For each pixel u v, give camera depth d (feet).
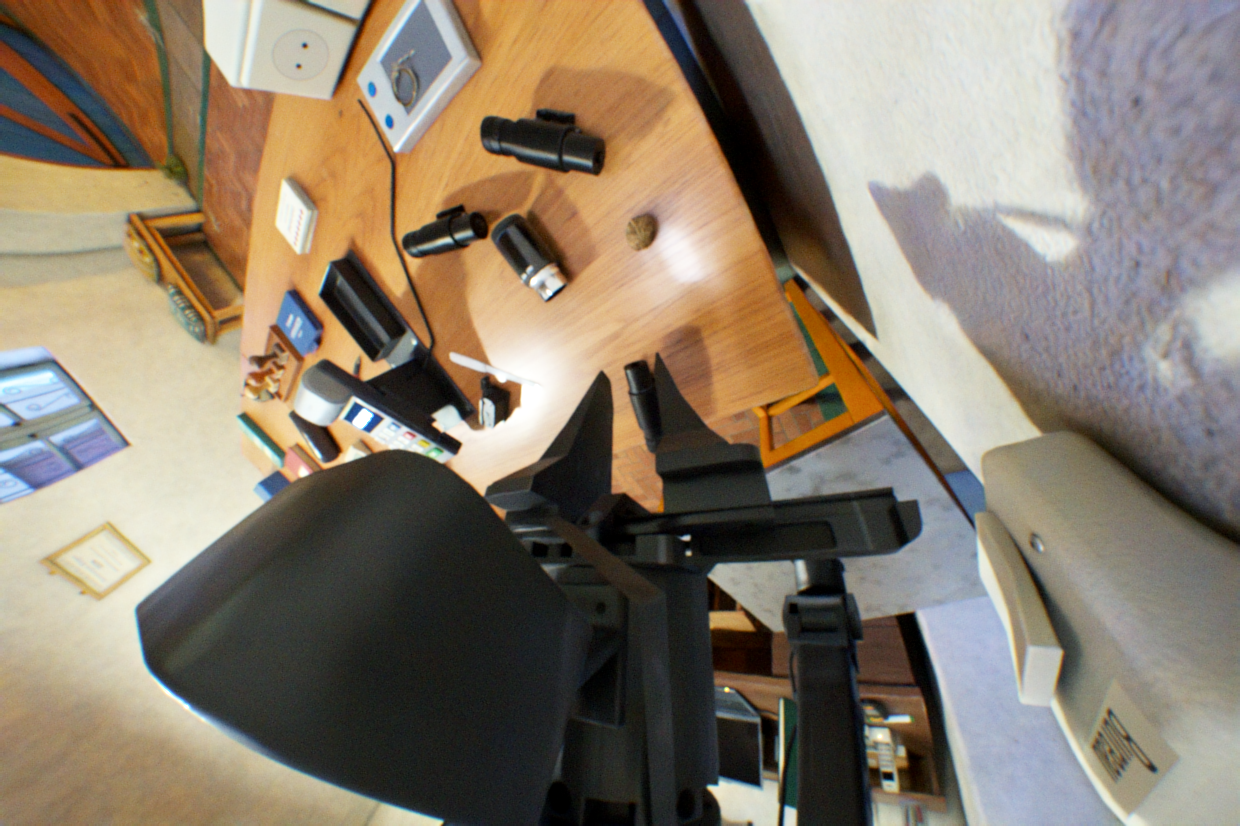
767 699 3.423
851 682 0.871
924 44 0.235
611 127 0.742
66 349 4.533
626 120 0.723
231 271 7.063
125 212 4.996
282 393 2.324
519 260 0.888
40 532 3.875
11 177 4.013
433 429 1.361
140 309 5.600
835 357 1.460
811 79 0.531
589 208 0.867
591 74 0.691
